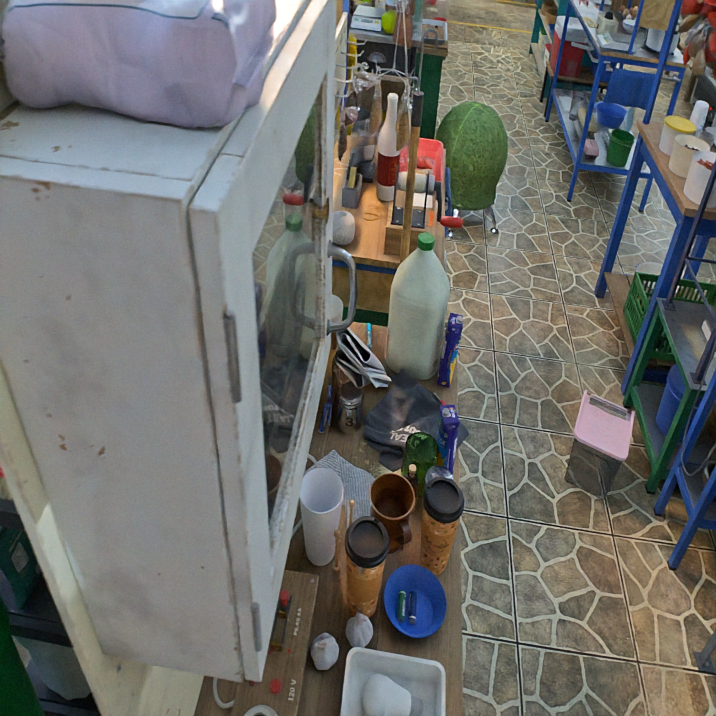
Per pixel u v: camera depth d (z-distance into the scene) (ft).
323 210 2.498
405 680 3.378
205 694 3.263
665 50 9.179
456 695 3.352
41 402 1.400
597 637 6.908
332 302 5.412
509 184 14.455
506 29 23.291
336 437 4.566
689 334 8.049
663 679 6.611
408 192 5.279
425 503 3.565
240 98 1.252
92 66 1.224
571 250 12.607
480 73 19.638
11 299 1.248
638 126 9.855
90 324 1.256
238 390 1.293
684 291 10.040
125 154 1.176
